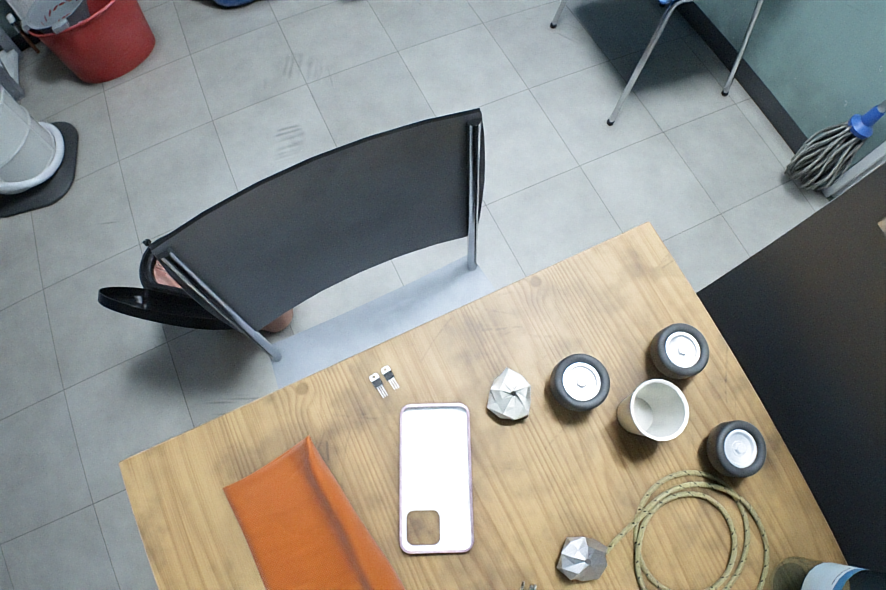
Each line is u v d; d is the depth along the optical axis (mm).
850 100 1269
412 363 548
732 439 494
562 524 501
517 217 1433
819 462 611
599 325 567
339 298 1344
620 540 496
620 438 529
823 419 575
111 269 1353
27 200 1388
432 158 591
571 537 484
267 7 1670
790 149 1544
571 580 484
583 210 1446
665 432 488
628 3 1721
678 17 1710
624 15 1700
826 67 1294
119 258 1364
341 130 1510
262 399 532
